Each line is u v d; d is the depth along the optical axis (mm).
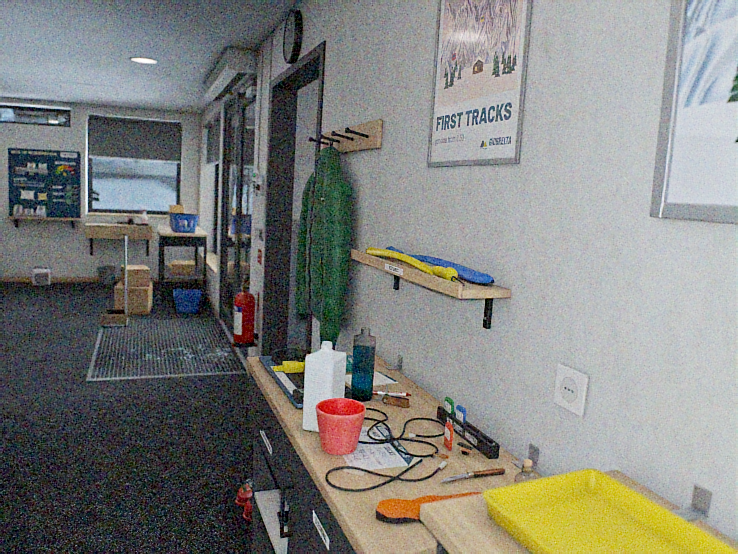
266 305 3881
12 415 3391
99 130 7820
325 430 1210
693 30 847
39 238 7694
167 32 3825
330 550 1087
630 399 984
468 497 870
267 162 3836
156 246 8282
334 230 2172
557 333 1164
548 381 1189
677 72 867
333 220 2179
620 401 1005
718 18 806
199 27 3671
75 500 2540
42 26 3758
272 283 3872
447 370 1584
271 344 3938
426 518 826
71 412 3510
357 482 1108
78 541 2245
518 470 1194
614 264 1021
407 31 1821
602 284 1048
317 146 2712
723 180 807
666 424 912
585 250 1089
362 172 2192
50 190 7641
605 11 1032
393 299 1923
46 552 2156
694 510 849
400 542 919
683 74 866
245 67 4219
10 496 2520
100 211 8109
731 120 793
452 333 1560
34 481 2668
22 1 3212
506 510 772
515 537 756
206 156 8111
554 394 1158
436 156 1641
